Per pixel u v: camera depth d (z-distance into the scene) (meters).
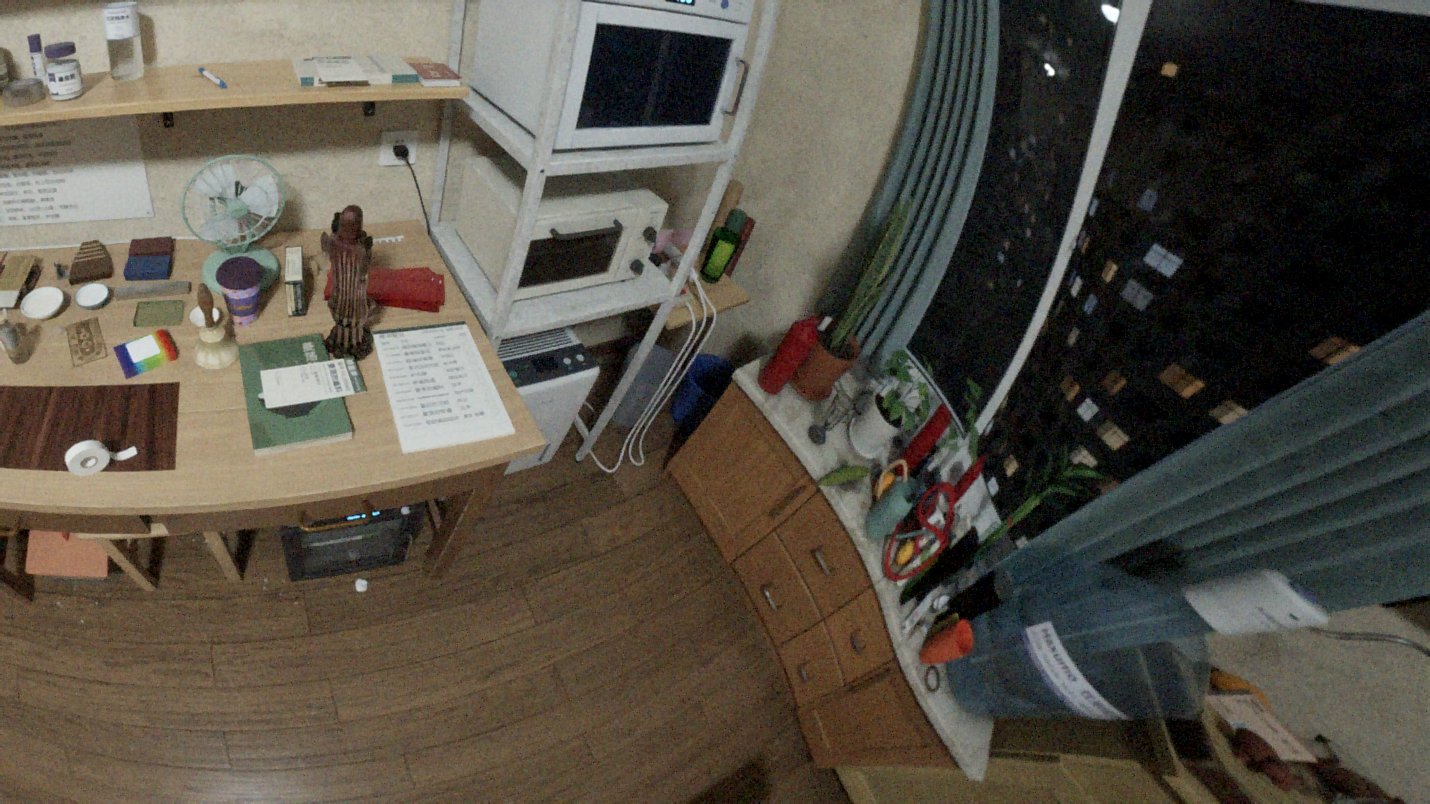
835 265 1.033
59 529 0.584
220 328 0.789
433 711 0.692
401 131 1.081
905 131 0.719
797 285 1.175
